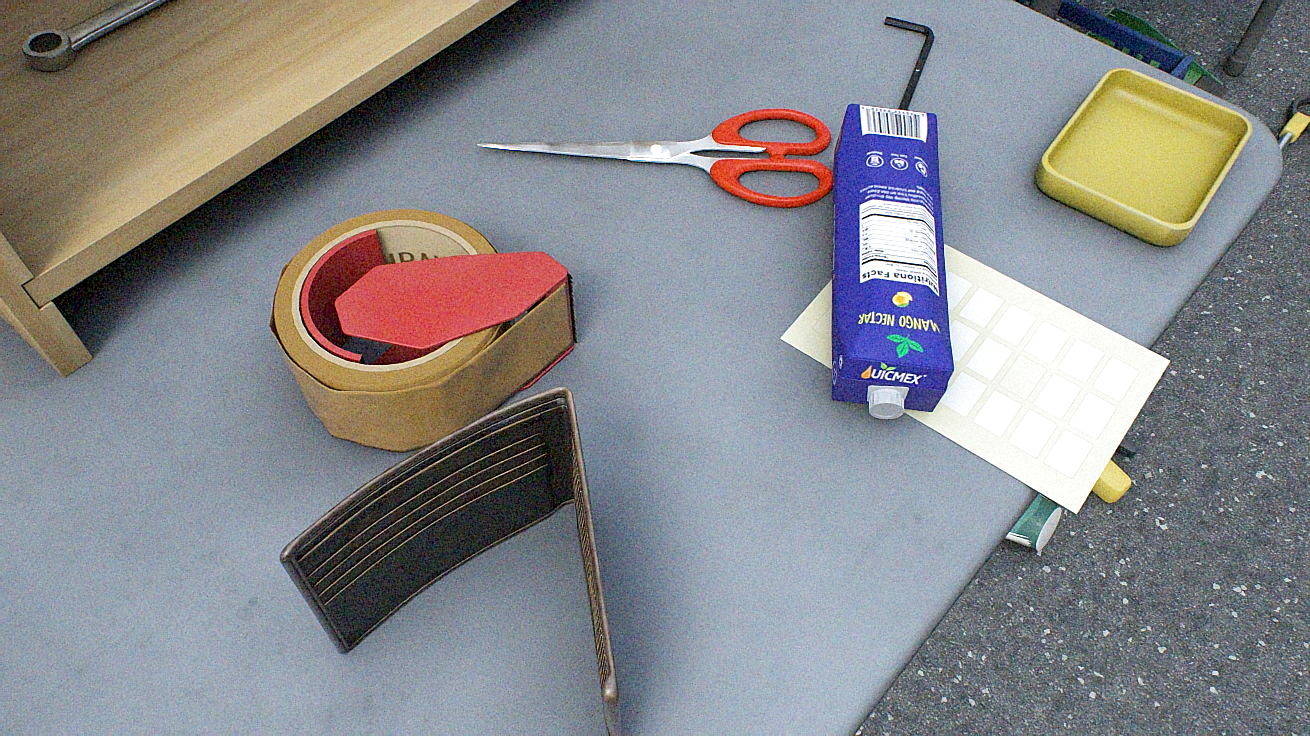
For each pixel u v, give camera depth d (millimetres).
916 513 457
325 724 405
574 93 606
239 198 557
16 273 444
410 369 434
